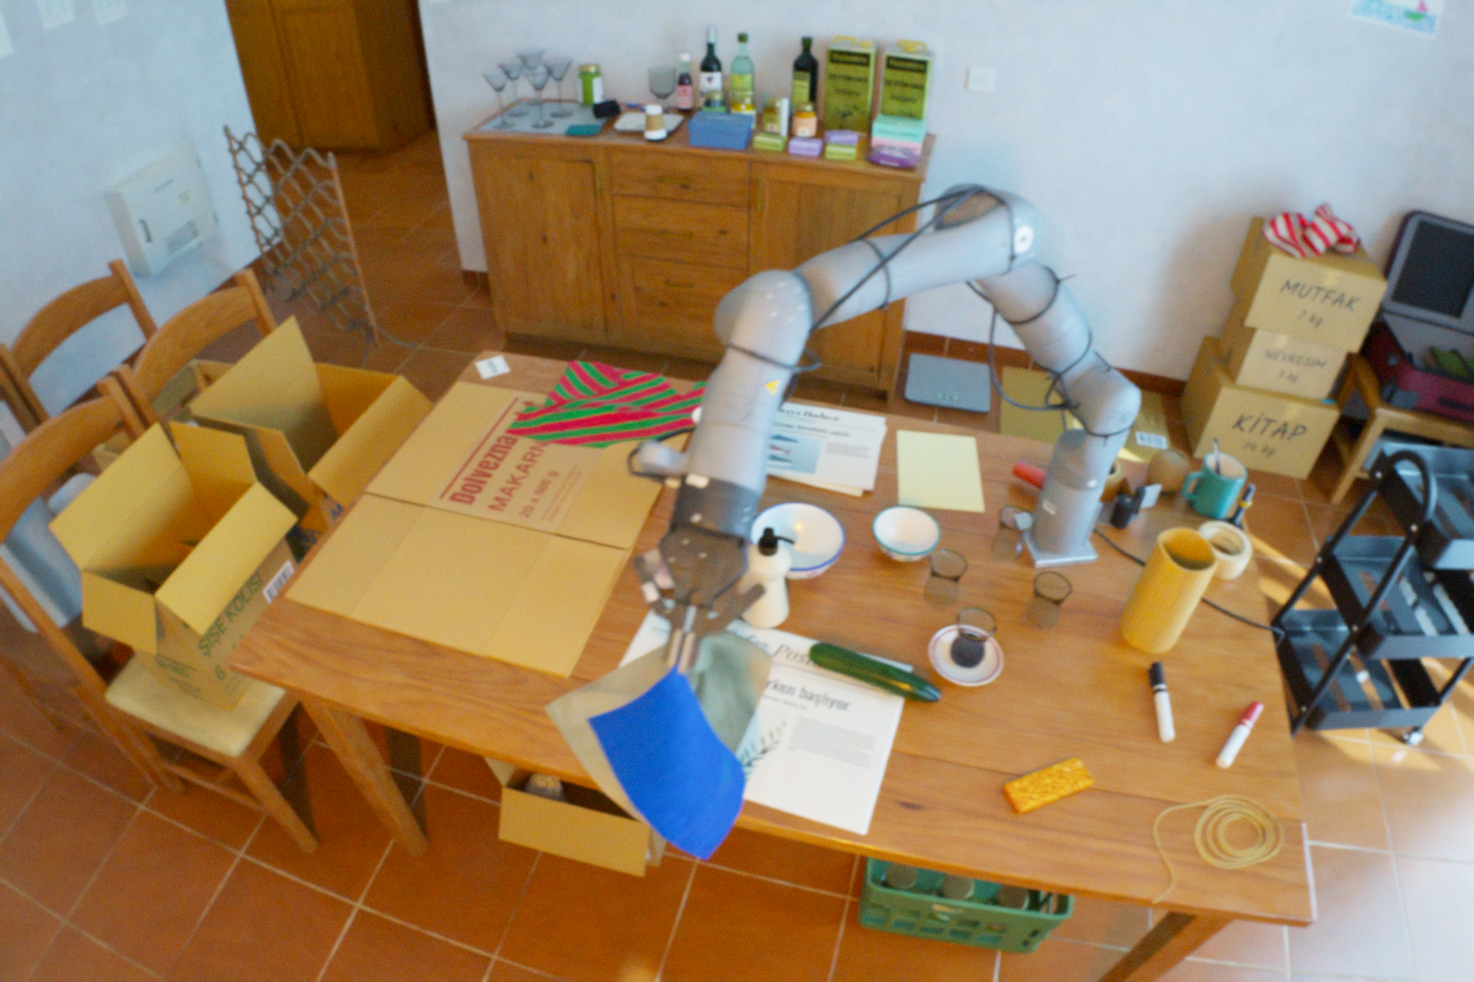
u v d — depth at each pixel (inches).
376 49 177.61
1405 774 73.18
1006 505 58.84
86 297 72.35
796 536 55.31
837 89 100.35
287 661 47.65
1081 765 42.98
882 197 97.68
